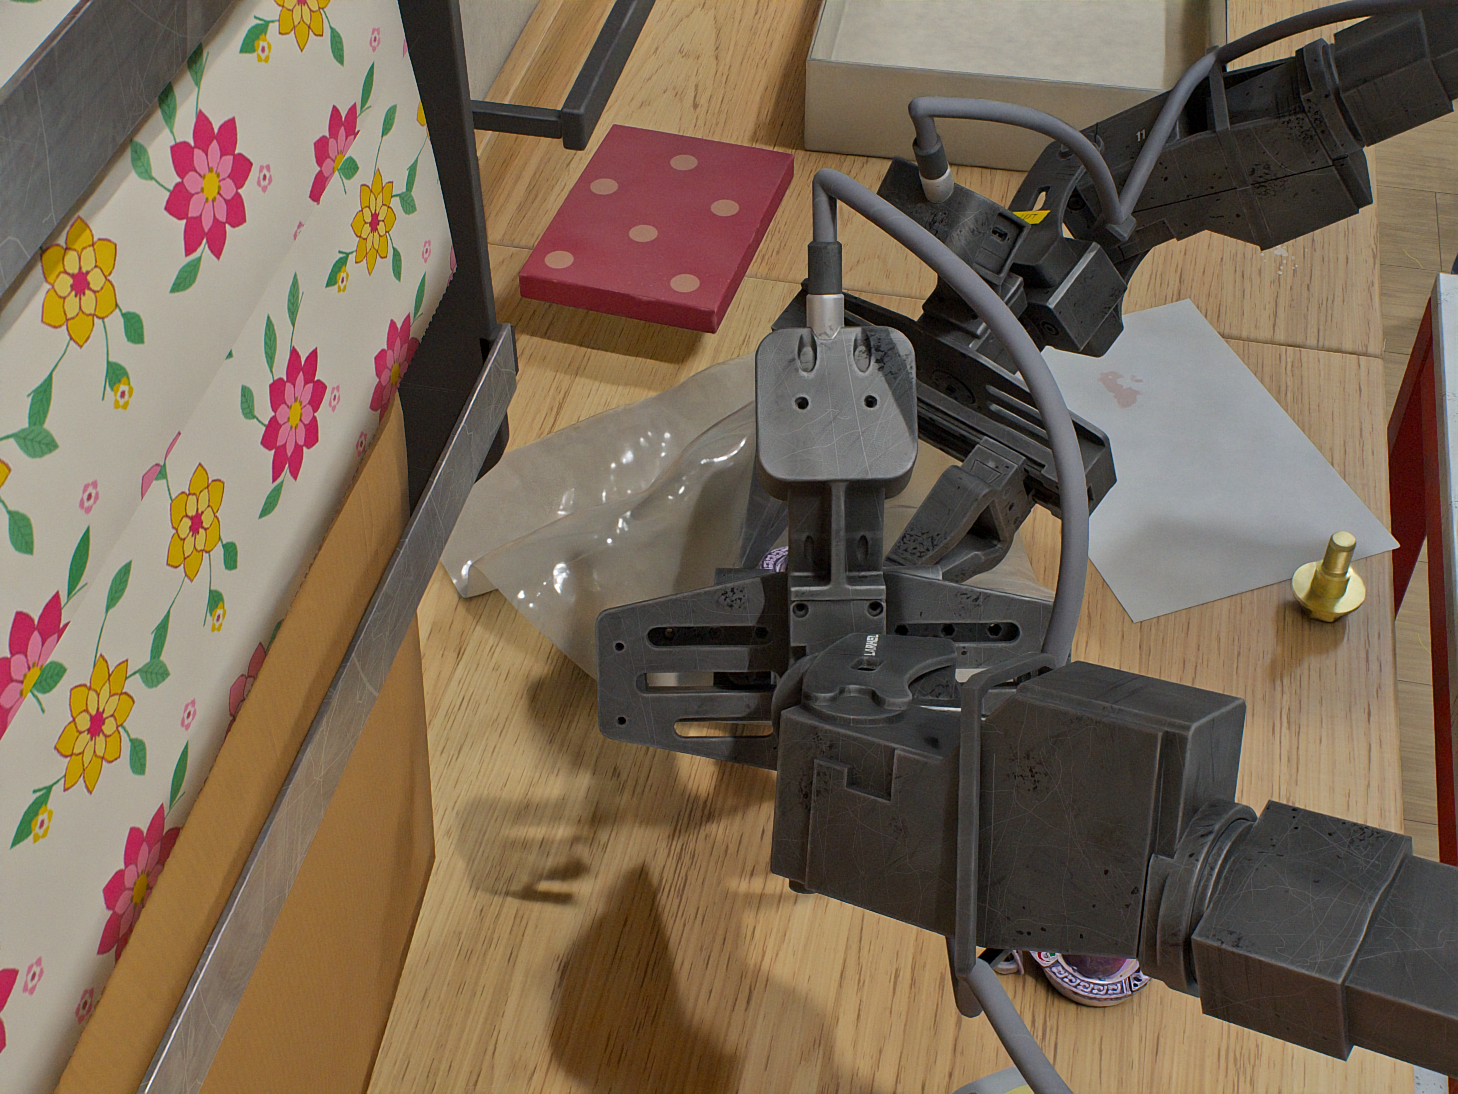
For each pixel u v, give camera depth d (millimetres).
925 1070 736
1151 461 979
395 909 697
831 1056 741
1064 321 745
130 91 353
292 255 442
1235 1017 427
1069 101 1124
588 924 784
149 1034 454
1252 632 896
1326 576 884
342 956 609
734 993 761
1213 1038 745
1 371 340
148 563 388
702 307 978
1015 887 450
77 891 371
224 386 414
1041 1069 422
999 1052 741
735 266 1002
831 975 766
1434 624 946
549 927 783
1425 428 1052
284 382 442
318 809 510
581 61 1258
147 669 390
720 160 1071
